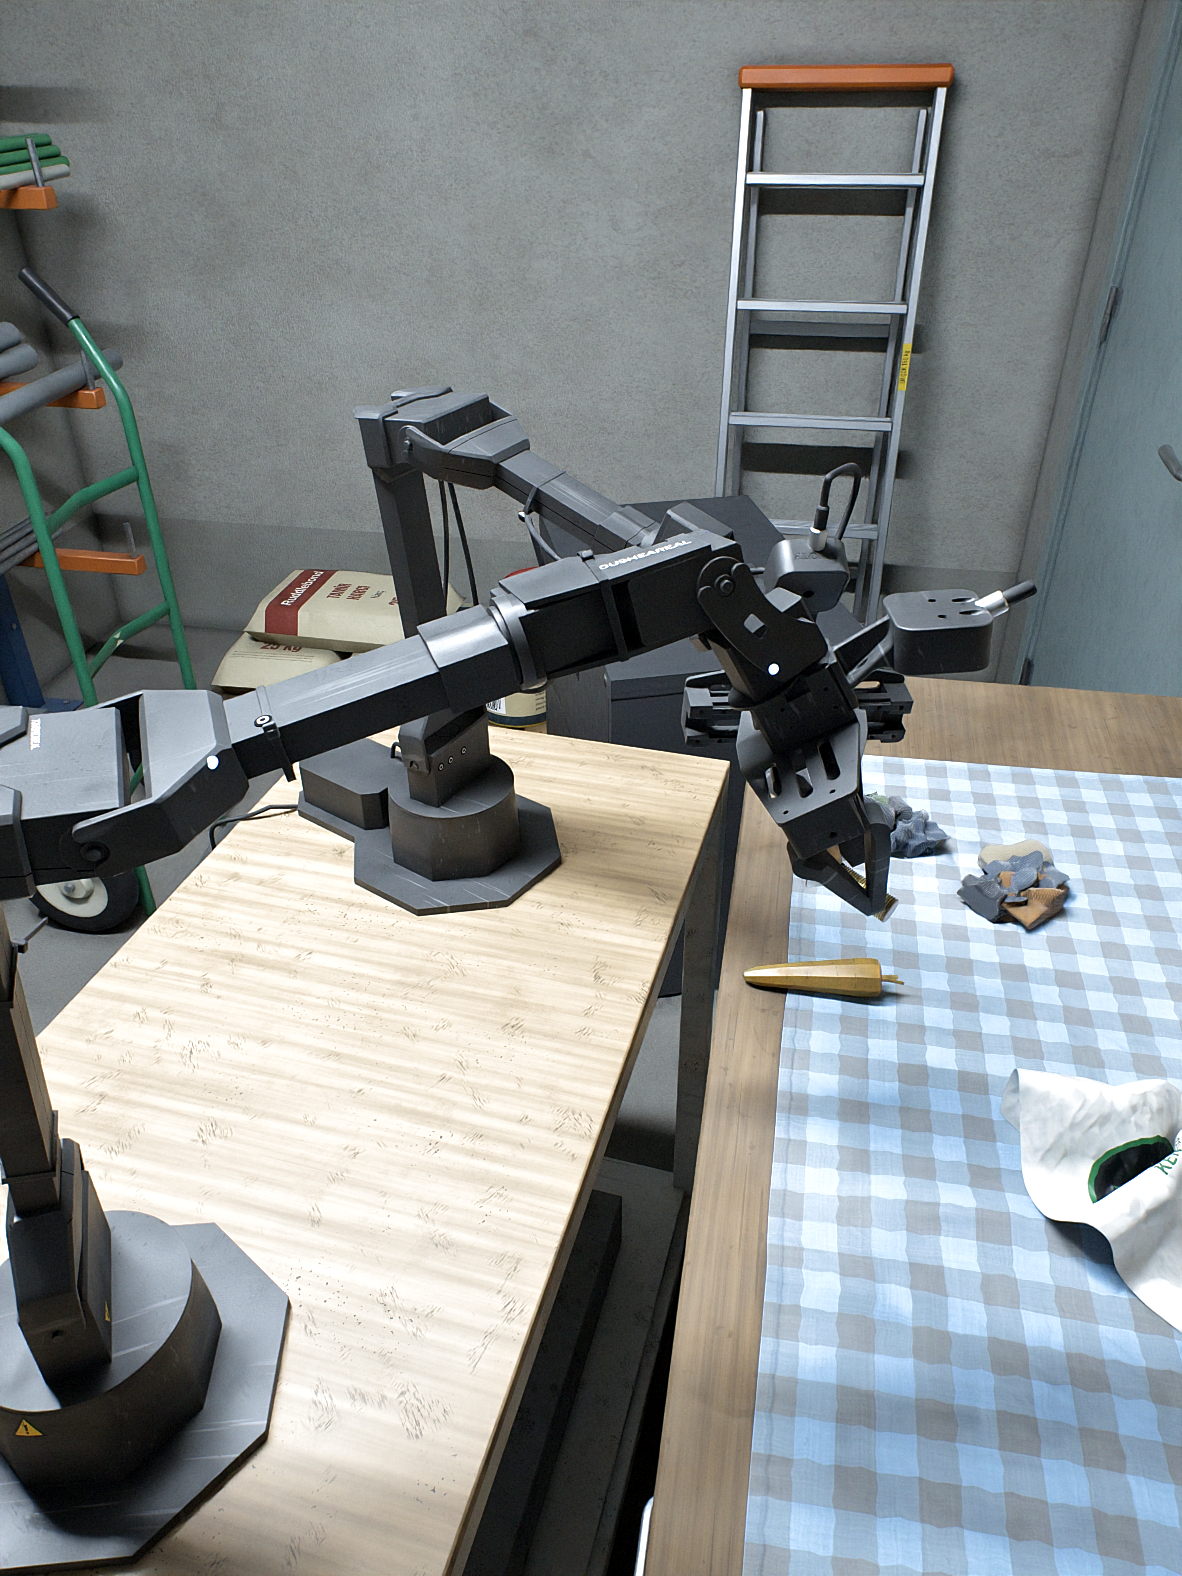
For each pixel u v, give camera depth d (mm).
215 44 2703
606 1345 1493
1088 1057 965
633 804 1243
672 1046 2120
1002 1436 713
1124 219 2270
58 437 3242
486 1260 790
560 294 2859
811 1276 790
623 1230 1632
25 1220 600
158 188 2898
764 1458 702
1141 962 1062
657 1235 1625
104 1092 916
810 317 2785
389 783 1132
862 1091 936
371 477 3211
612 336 2890
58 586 2021
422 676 522
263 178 2840
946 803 1275
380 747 1241
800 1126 907
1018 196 2577
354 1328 751
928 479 2942
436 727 1066
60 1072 934
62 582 2024
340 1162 858
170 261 2990
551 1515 1329
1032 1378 743
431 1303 765
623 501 3117
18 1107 568
